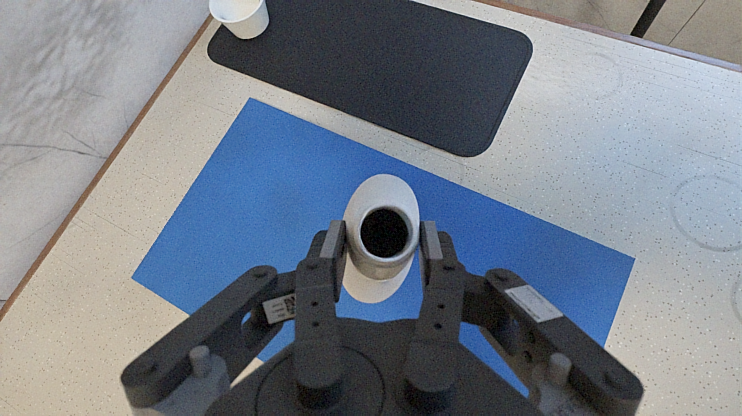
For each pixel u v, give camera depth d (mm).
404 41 472
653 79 415
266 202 429
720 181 374
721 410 319
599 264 362
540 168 403
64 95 424
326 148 439
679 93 407
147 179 465
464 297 141
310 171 433
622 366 101
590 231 377
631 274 360
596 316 349
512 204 395
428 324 110
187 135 477
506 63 444
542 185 397
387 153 432
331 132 445
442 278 139
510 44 450
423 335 106
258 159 447
